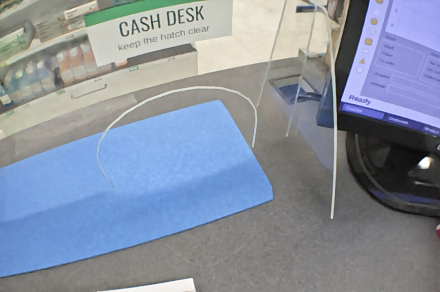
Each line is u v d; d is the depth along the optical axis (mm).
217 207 301
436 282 233
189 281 242
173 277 257
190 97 416
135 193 310
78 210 294
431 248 261
